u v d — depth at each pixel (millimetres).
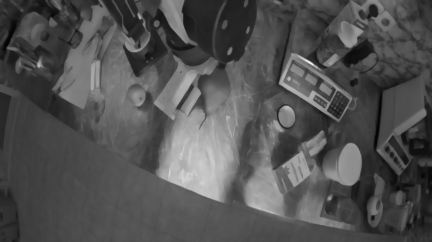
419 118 333
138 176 1417
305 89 575
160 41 561
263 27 582
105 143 543
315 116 614
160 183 1412
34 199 1374
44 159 1427
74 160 1428
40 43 600
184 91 244
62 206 1378
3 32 529
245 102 554
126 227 1371
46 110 559
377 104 620
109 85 563
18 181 1390
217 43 121
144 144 543
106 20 566
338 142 604
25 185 1388
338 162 473
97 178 1413
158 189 1407
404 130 434
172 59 570
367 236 1318
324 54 460
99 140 544
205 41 122
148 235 1366
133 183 1411
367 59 559
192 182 531
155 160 538
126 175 1417
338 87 525
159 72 565
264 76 563
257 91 558
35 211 1357
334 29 454
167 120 550
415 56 298
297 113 615
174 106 240
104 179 1413
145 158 538
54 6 462
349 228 565
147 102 556
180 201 1397
